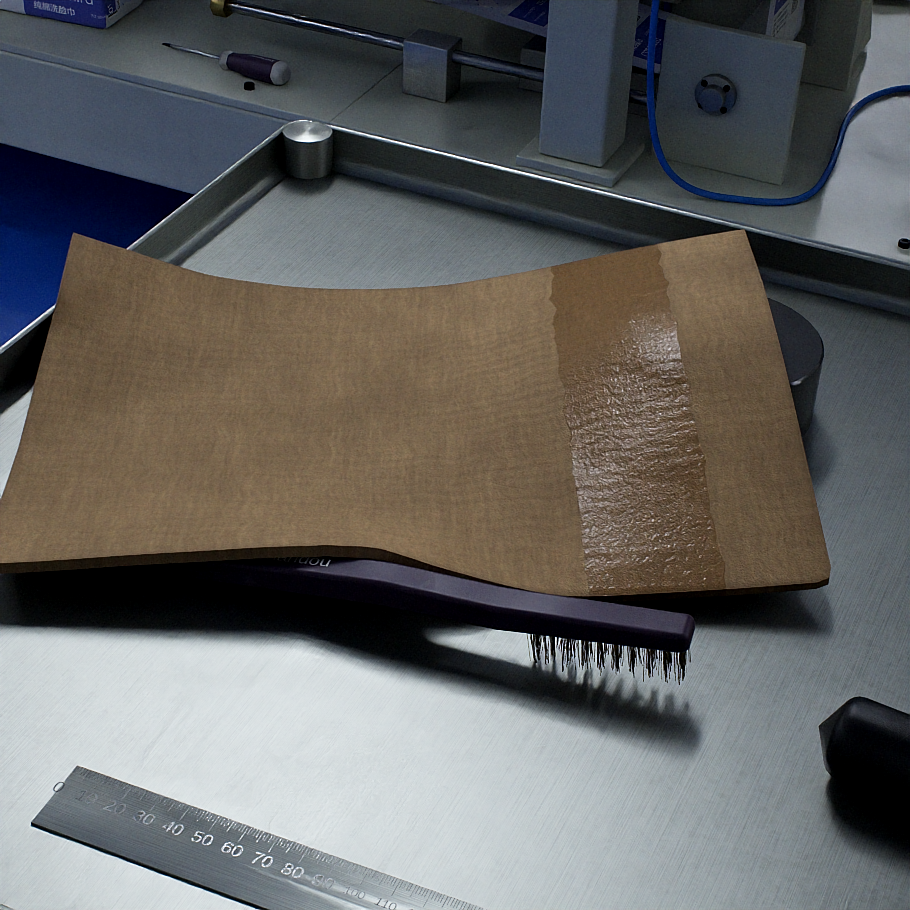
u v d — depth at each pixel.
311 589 0.621
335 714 0.589
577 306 0.749
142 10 2.429
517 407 0.706
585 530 0.655
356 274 0.819
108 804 0.552
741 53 2.025
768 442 0.672
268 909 0.522
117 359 0.736
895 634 0.633
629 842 0.550
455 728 0.586
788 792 0.570
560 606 0.602
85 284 0.758
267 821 0.551
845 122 2.219
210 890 0.528
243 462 0.689
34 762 0.566
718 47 2.032
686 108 2.088
